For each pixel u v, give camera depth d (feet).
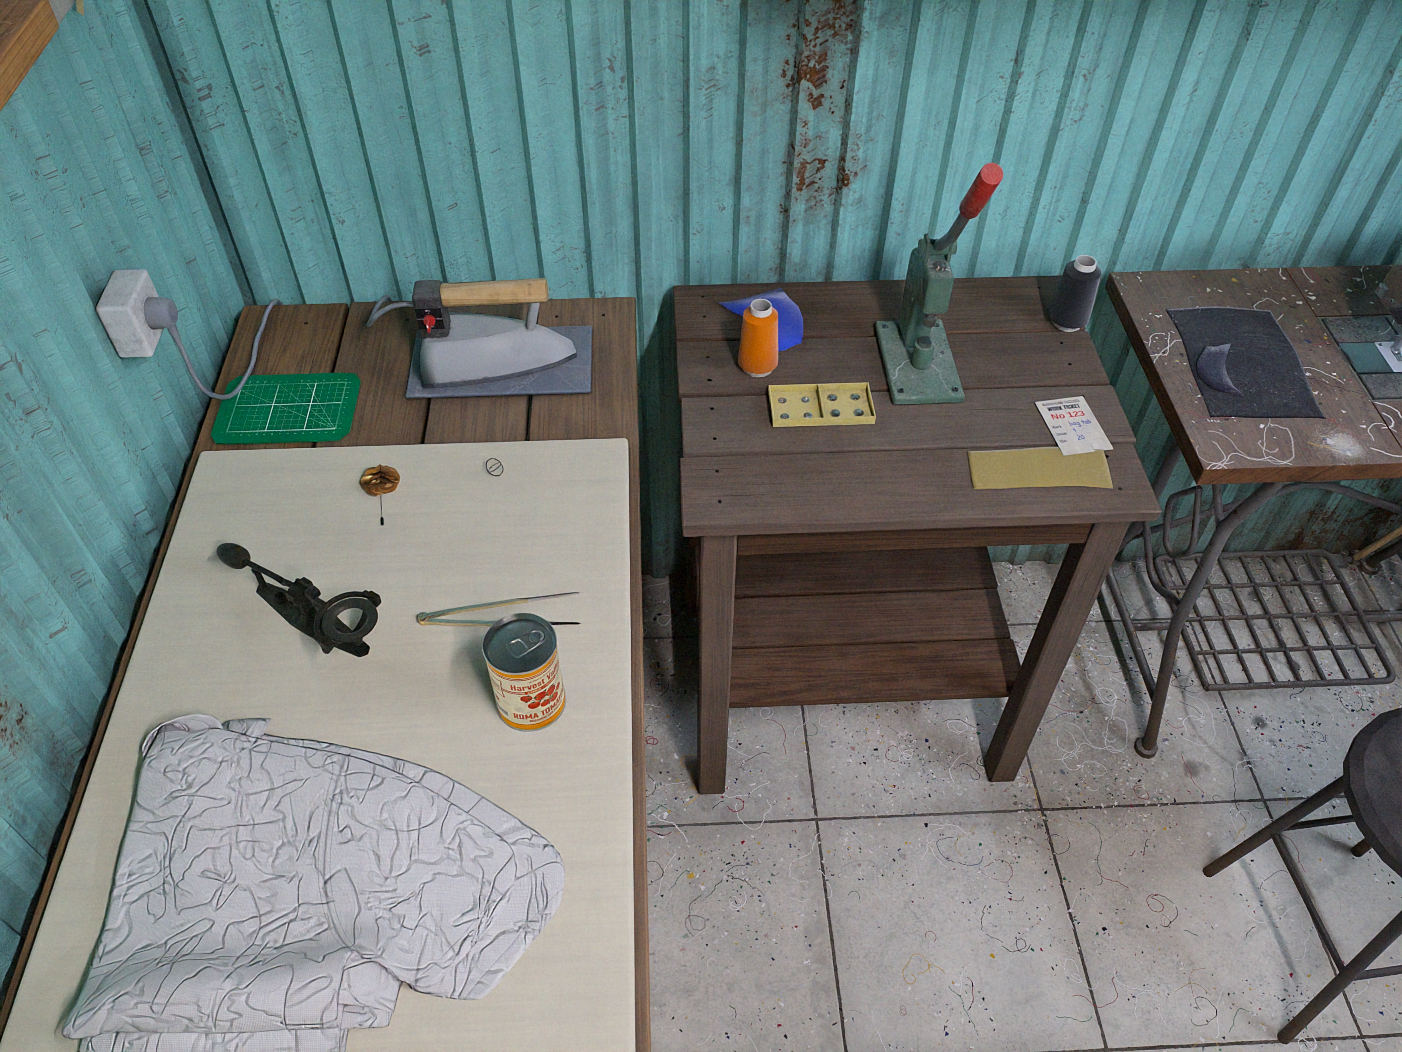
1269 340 5.415
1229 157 5.415
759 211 5.507
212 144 5.072
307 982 3.078
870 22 4.797
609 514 4.461
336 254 5.582
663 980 5.859
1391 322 5.505
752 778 6.628
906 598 6.608
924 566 6.764
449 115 5.057
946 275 4.801
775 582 6.679
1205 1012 5.767
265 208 5.368
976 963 5.925
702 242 5.596
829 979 5.867
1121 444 4.952
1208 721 6.897
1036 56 4.948
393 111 5.030
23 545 3.600
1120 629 7.349
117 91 4.412
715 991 5.824
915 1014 5.753
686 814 6.475
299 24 4.701
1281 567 7.698
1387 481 7.225
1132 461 4.883
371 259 5.615
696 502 4.714
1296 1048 5.654
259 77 4.877
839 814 6.480
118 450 4.258
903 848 6.345
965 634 6.440
